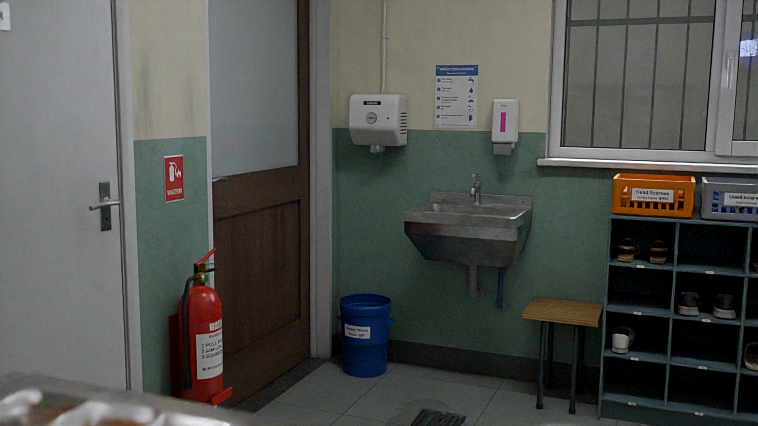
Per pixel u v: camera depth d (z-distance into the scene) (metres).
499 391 3.461
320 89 3.688
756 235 3.117
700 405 3.069
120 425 0.964
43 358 2.085
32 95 1.992
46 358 2.095
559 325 3.491
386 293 3.807
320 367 3.752
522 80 3.407
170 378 2.627
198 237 2.729
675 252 2.953
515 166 3.471
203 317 2.535
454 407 3.273
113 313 2.338
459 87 3.519
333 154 3.757
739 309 2.987
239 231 3.212
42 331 2.076
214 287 3.062
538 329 3.531
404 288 3.766
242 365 3.278
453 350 3.709
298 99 3.621
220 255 3.088
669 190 2.951
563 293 3.464
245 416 1.002
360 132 3.583
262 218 3.385
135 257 2.393
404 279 3.759
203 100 2.704
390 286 3.794
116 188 2.315
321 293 3.837
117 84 2.282
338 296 3.915
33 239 2.026
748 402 3.105
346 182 3.811
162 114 2.495
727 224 2.869
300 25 3.574
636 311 3.042
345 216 3.838
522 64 3.398
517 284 3.541
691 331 3.265
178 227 2.615
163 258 2.548
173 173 2.563
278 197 3.482
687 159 3.256
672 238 3.244
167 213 2.553
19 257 1.986
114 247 2.323
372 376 3.619
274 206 3.480
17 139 1.956
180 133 2.592
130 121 2.331
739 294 3.030
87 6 2.155
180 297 2.582
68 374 2.177
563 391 3.468
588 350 3.454
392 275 3.782
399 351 3.823
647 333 3.336
